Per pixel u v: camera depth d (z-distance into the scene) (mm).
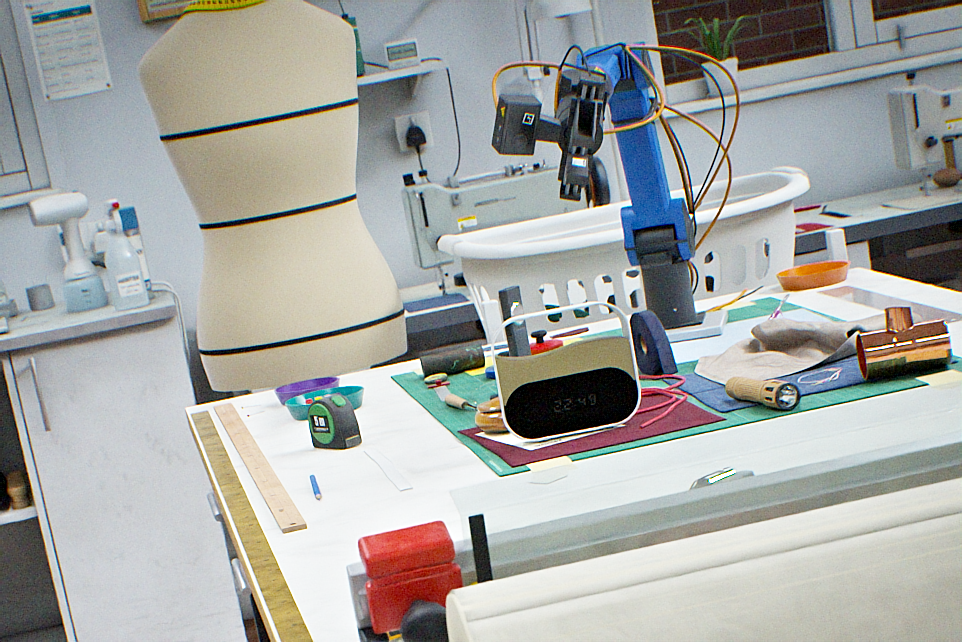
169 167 5835
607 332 3564
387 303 3853
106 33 5735
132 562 5456
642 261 3366
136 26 5743
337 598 2269
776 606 1567
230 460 3107
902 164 5772
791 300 3552
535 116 2843
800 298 3555
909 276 6129
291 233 3776
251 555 2522
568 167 2802
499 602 1572
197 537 5467
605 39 5936
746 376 2975
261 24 3721
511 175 5614
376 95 5876
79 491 5397
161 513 5440
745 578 1573
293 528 2603
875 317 3082
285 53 3719
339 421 3023
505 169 5642
